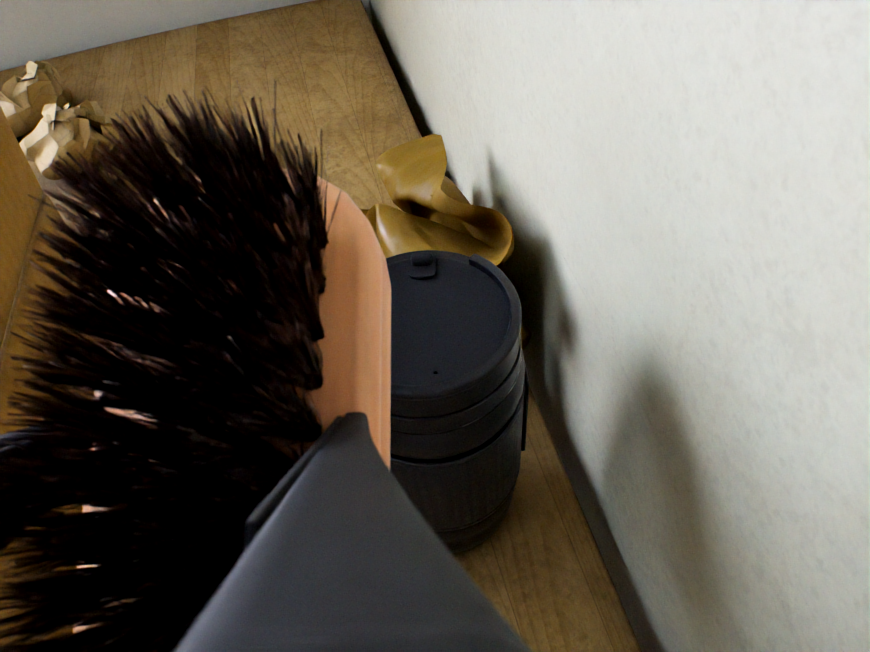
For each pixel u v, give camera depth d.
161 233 0.084
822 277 0.148
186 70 0.738
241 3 0.839
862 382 0.143
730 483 0.216
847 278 0.140
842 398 0.151
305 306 0.087
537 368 0.448
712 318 0.203
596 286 0.298
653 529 0.298
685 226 0.206
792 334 0.164
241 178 0.086
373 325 0.105
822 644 0.180
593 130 0.258
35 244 0.304
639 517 0.314
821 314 0.151
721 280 0.192
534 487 0.367
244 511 0.080
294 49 0.750
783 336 0.169
